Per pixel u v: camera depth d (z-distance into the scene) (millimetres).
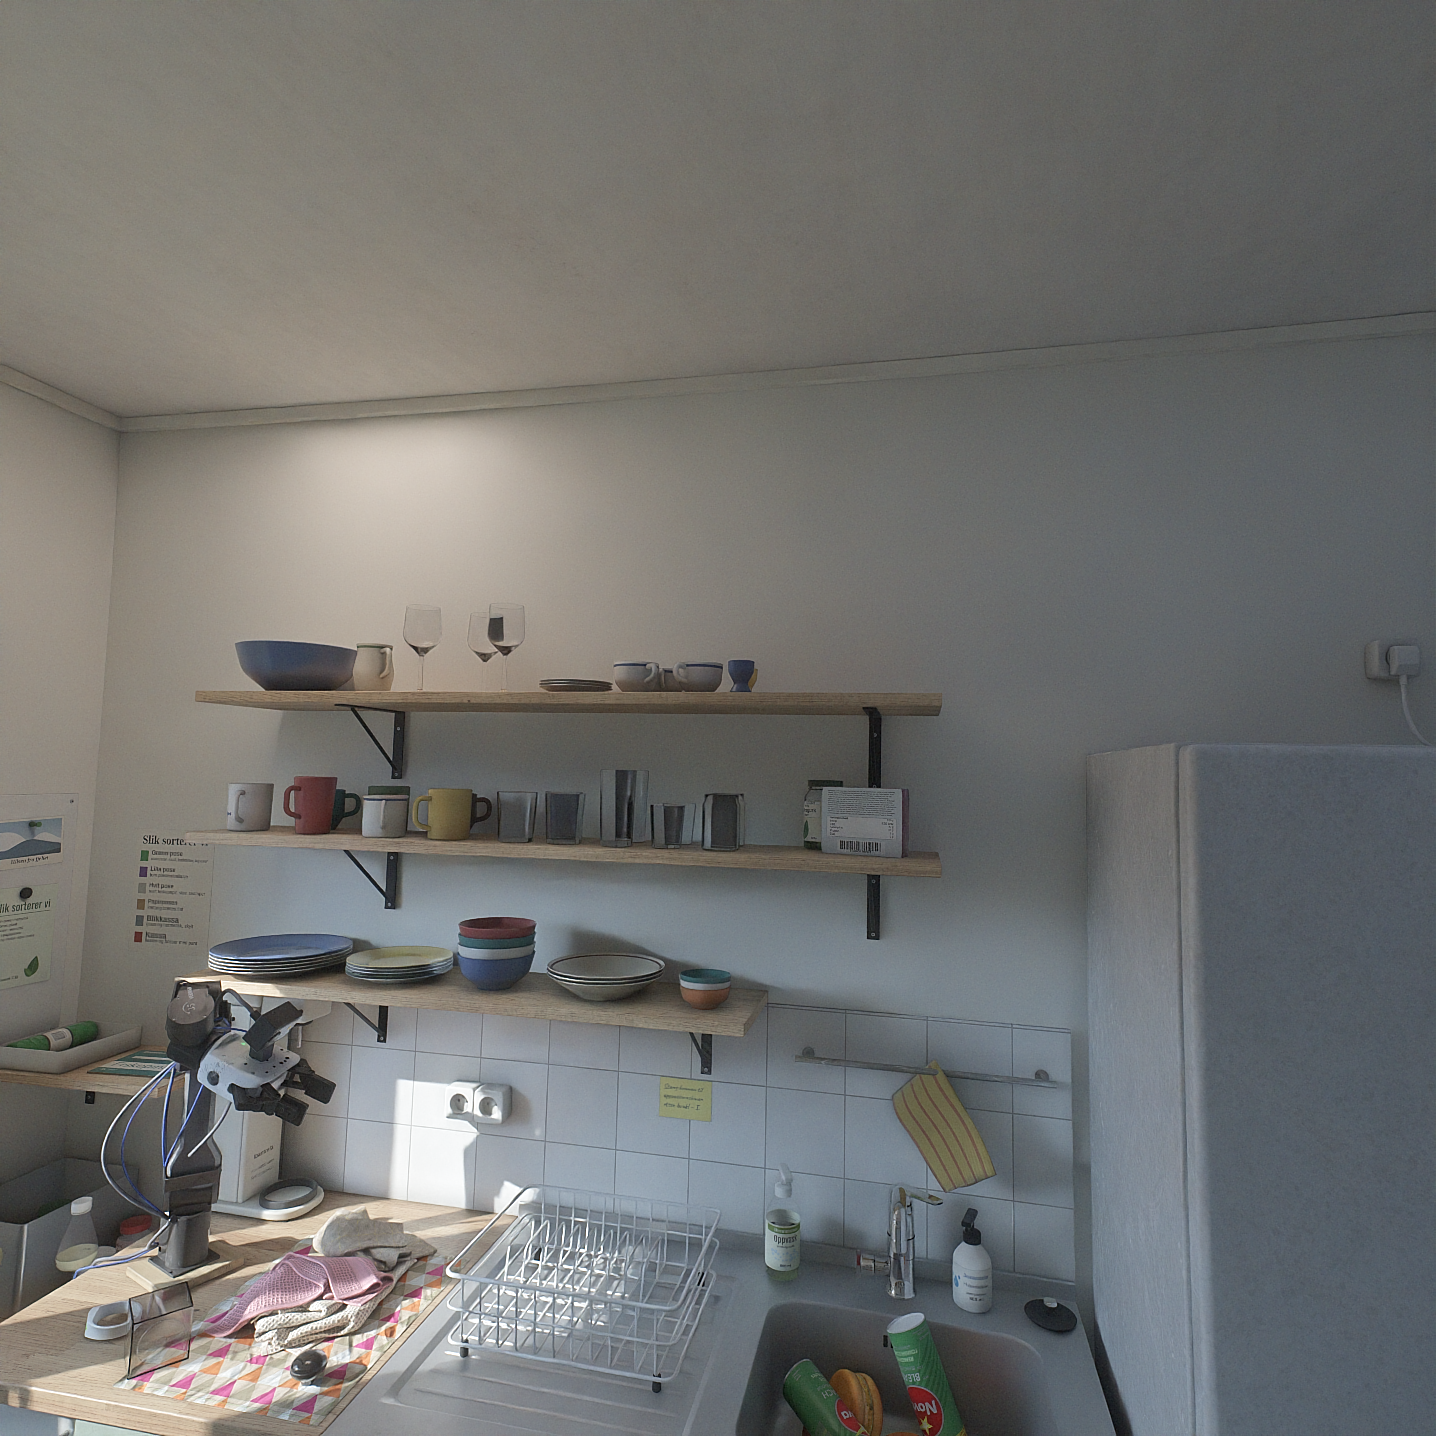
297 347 1764
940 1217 1621
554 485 1912
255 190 1291
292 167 1239
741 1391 1311
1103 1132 1455
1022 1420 1434
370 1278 1506
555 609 1890
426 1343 1405
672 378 1852
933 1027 1647
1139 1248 1225
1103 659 1640
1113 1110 1380
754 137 1154
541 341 1708
